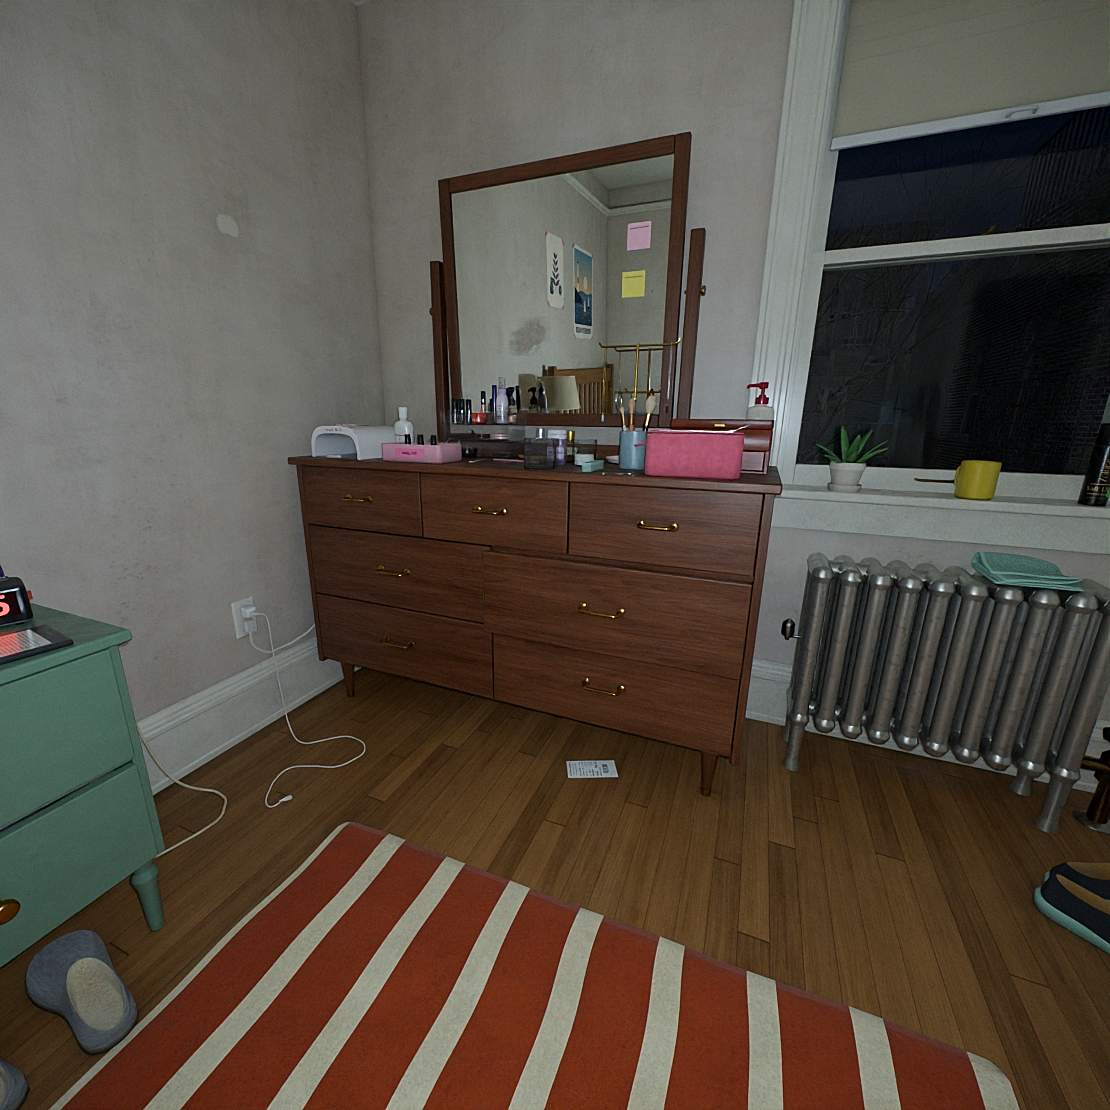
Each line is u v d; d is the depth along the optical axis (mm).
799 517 1490
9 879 728
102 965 859
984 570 1235
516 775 1406
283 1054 780
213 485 1392
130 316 1168
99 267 1105
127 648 1241
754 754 1507
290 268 1534
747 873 1111
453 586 1434
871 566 1309
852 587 1270
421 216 1735
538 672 1392
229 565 1461
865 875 1109
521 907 1019
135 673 1264
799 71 1250
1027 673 1171
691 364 1428
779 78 1279
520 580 1285
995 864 1141
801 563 1533
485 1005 849
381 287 1860
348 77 1650
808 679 1365
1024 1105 738
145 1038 798
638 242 1410
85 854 813
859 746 1551
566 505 1241
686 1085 750
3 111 945
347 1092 737
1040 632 1143
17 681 712
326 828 1217
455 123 1616
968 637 1199
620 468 1305
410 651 1558
